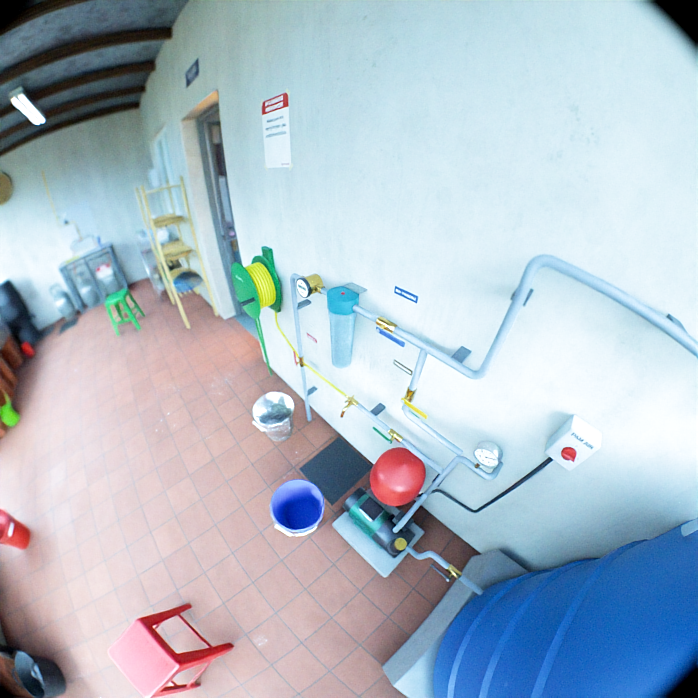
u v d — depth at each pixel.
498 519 0.890
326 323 1.199
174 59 1.018
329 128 0.644
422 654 0.598
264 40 0.559
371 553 1.095
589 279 0.318
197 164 1.717
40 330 2.715
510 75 0.272
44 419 1.572
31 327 2.387
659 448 0.327
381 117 0.519
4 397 1.550
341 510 1.337
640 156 0.189
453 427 0.879
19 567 0.612
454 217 0.542
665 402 0.303
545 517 0.686
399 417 1.111
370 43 0.394
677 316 0.246
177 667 0.418
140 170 2.873
